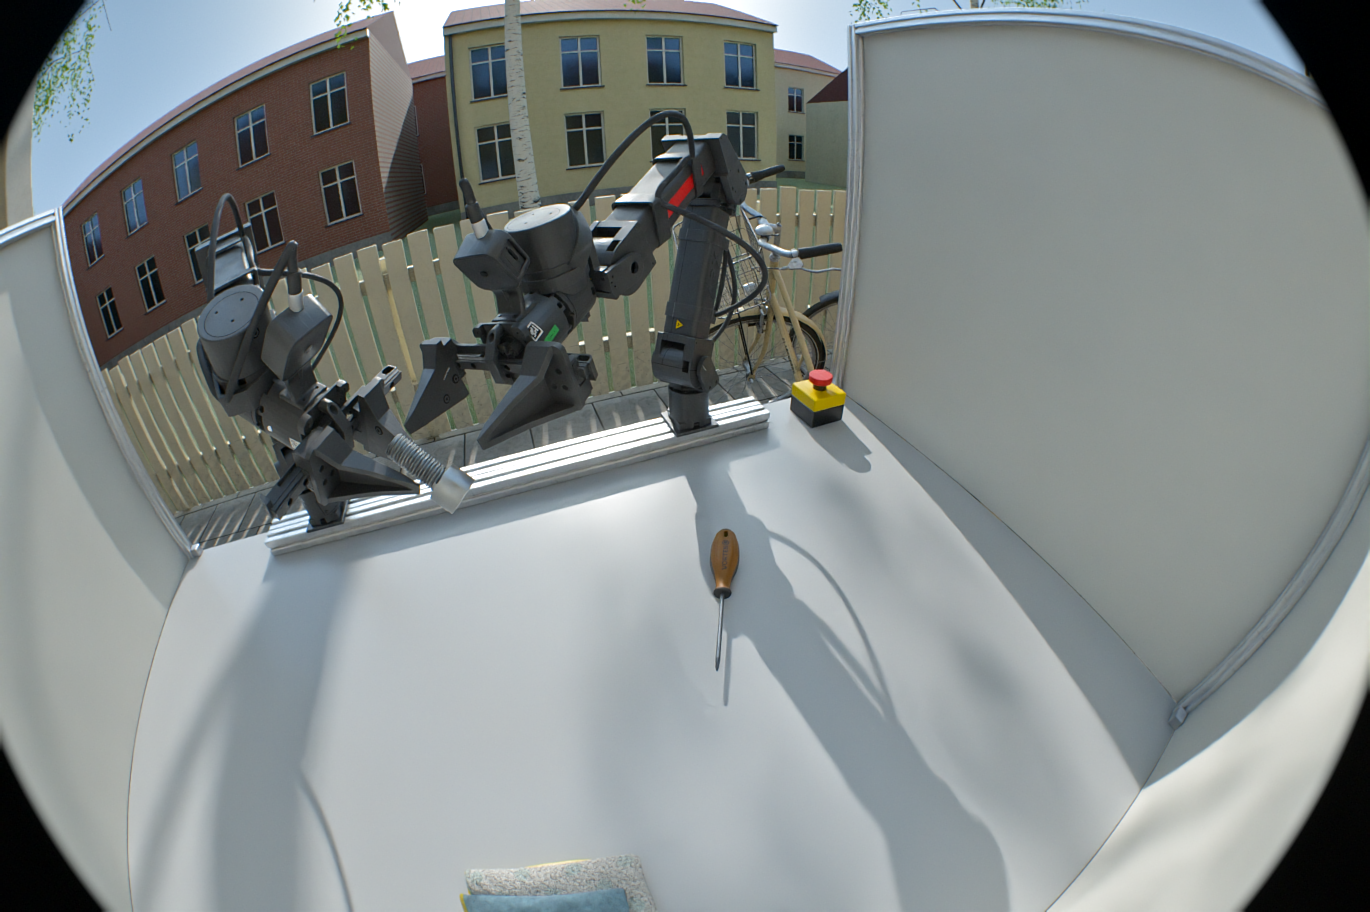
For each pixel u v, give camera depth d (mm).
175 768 213
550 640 456
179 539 476
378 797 287
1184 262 223
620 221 449
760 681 410
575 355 342
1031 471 491
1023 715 324
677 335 625
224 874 142
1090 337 367
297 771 283
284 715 333
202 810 191
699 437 731
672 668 428
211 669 350
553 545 571
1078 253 348
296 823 235
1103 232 307
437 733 356
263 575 500
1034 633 400
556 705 394
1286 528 136
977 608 445
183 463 1619
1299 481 121
